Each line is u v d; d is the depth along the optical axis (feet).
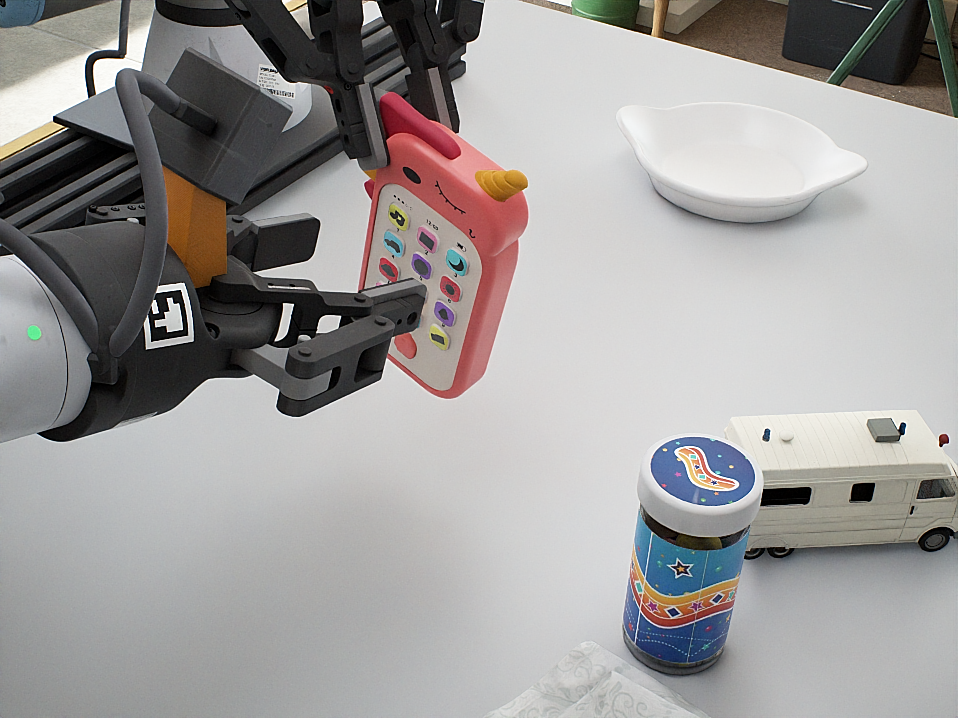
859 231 3.164
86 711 1.979
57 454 2.435
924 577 2.256
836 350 2.774
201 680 2.032
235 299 1.694
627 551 2.283
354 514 2.334
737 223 3.176
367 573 2.222
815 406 2.621
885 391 2.668
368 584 2.202
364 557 2.251
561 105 3.652
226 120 1.554
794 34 10.373
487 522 2.329
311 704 2.002
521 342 2.761
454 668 2.066
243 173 1.589
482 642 2.110
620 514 2.356
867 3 9.958
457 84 3.737
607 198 3.251
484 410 2.578
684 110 3.459
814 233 3.150
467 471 2.434
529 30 4.056
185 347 1.582
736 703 2.030
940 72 10.437
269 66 3.135
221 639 2.098
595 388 2.645
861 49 8.510
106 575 2.199
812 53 10.383
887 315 2.884
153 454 2.444
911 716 2.021
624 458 2.478
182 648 2.081
